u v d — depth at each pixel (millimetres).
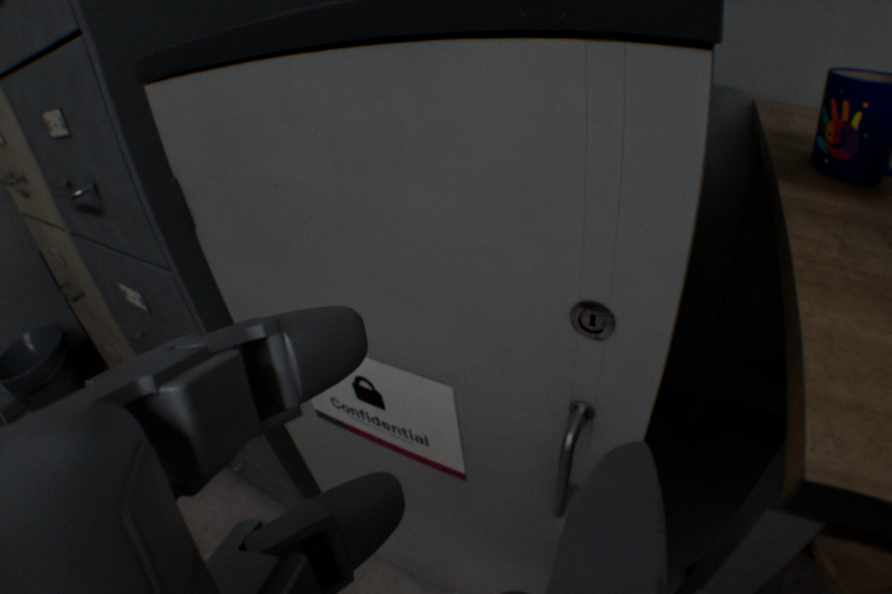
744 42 589
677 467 953
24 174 763
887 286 236
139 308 718
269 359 115
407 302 363
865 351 199
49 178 668
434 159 275
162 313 665
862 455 154
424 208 301
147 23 418
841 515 154
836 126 345
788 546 221
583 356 305
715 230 799
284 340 116
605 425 331
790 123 510
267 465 836
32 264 1277
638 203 227
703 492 889
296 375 117
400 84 256
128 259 626
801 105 591
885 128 315
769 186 407
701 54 170
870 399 175
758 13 551
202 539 931
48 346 1310
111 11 378
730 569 261
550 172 243
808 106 585
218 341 104
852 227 297
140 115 448
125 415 59
